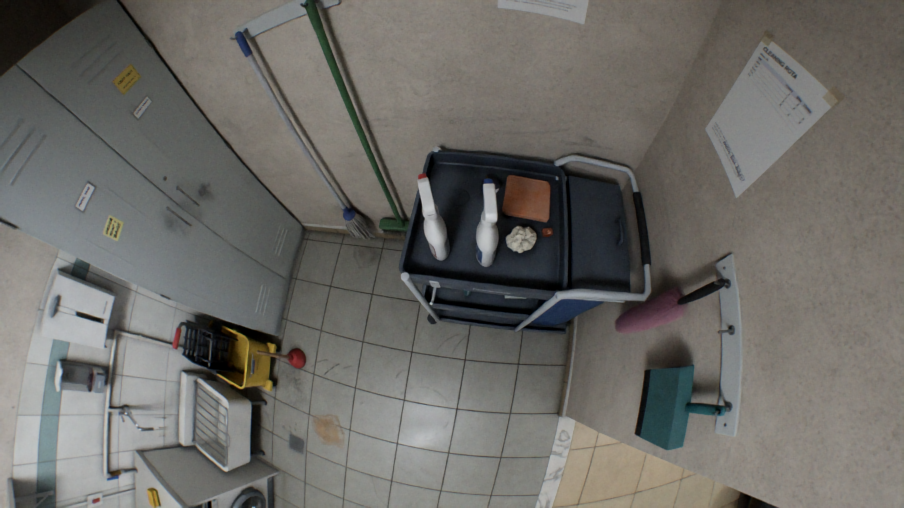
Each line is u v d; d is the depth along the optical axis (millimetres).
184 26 381
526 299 1086
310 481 1138
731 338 284
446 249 762
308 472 1171
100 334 430
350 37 571
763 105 192
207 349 1102
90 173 302
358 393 1425
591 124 732
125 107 377
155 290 637
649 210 745
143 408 608
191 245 861
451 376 1436
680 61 394
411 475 1176
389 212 1505
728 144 322
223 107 787
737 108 267
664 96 521
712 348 343
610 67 521
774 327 183
